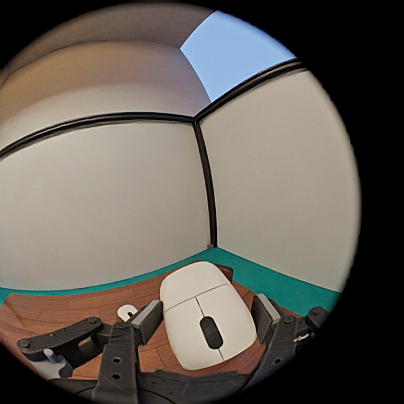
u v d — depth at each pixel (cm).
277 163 27.3
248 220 44.4
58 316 24.9
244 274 37.6
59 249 41.8
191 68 65.6
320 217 13.7
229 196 52.8
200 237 64.6
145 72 54.1
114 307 34.4
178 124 56.2
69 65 34.2
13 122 29.3
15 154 30.2
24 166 33.4
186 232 61.3
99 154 45.5
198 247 64.8
